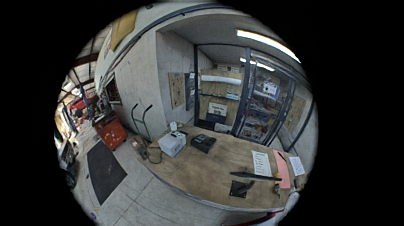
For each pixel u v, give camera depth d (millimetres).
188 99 1550
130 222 459
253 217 432
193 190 419
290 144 1055
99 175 1010
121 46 606
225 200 334
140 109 1379
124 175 1224
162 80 885
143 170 1400
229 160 580
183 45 897
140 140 1726
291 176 220
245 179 419
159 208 821
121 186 1007
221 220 598
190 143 732
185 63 1163
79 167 832
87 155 1359
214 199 354
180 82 1217
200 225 582
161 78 857
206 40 866
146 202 874
